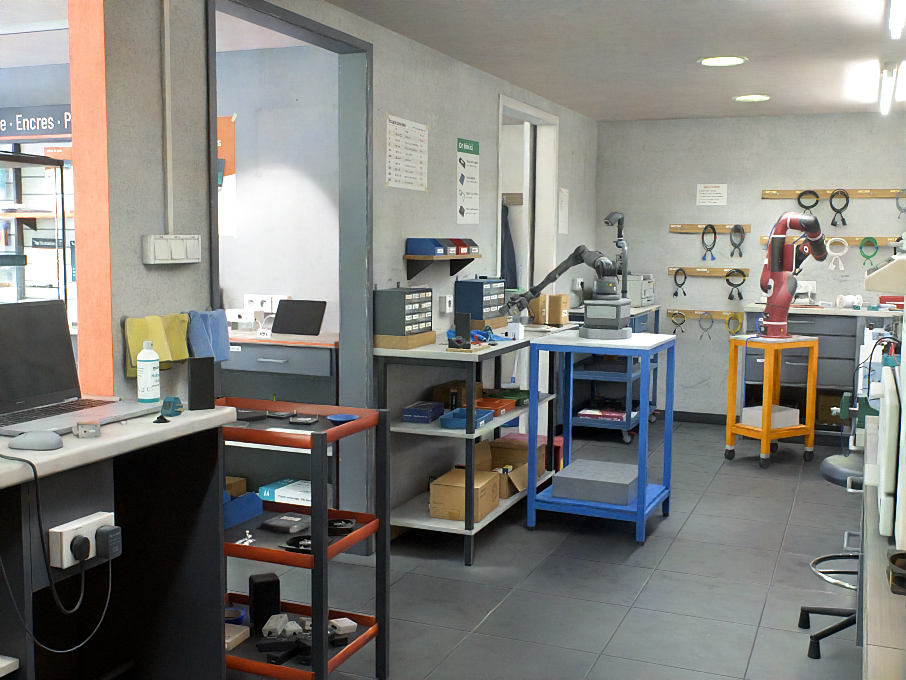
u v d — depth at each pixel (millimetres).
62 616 2743
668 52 4561
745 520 4745
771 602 3676
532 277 6527
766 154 6893
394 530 4401
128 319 2706
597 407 7039
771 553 4250
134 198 2738
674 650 3239
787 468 5833
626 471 4649
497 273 5444
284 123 4560
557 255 6526
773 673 3075
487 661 3141
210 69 3006
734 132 6961
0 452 1999
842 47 4401
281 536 2849
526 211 6397
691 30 4074
